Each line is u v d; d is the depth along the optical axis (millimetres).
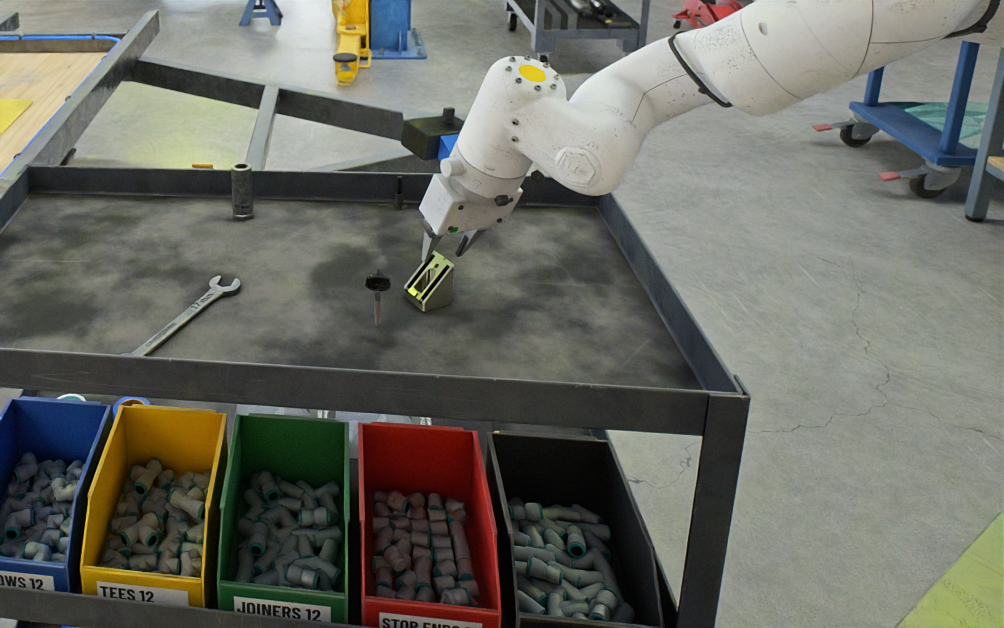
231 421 1337
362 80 4483
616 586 1006
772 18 679
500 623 948
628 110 822
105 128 4034
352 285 1084
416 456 1157
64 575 1037
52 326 1035
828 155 3335
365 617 977
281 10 5992
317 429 1172
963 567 737
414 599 1014
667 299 976
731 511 826
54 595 1014
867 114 3280
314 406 876
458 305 1030
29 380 928
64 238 1242
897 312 2376
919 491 1797
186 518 1141
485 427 1294
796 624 1536
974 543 758
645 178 3235
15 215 1320
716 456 812
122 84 4640
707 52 719
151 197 1353
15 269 1167
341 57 4276
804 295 2475
